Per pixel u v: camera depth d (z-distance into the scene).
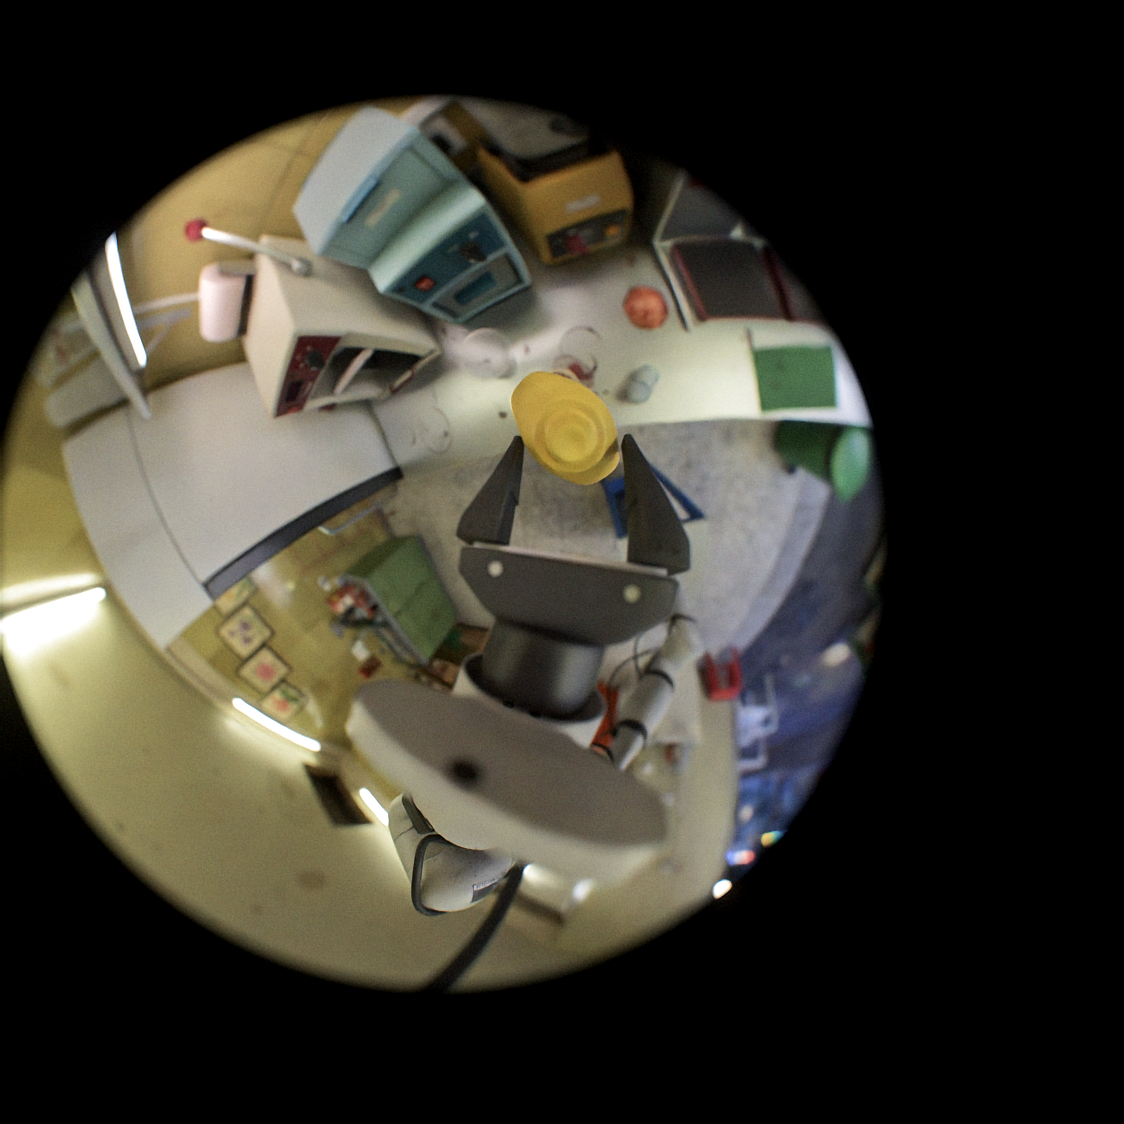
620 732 0.192
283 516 0.434
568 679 0.054
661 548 0.054
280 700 1.351
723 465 0.412
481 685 0.109
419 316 0.294
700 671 0.832
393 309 0.240
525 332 0.251
